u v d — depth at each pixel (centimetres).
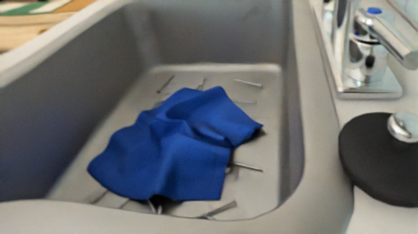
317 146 17.5
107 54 46.3
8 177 28.5
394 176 13.8
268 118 43.8
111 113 45.7
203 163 35.0
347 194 14.4
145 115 44.1
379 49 19.9
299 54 28.4
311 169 16.0
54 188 32.7
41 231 13.6
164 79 56.5
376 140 15.9
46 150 32.6
